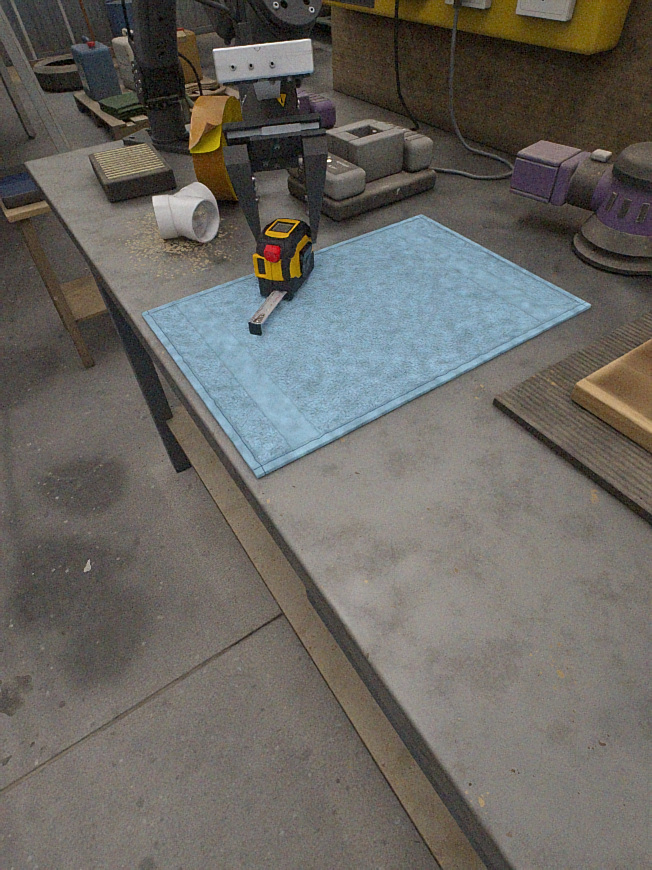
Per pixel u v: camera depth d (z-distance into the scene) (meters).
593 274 0.604
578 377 0.471
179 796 1.017
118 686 1.163
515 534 0.371
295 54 0.457
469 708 0.295
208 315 0.573
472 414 0.456
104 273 0.655
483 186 0.787
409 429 0.446
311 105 0.892
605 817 0.258
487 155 0.864
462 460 0.420
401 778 0.834
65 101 4.575
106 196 0.824
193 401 0.483
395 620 0.332
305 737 1.077
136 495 1.532
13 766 1.064
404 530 0.377
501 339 0.520
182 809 1.002
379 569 0.357
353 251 0.658
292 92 0.530
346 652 0.471
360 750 1.057
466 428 0.444
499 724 0.289
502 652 0.315
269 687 1.148
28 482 1.584
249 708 1.120
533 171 0.635
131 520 1.471
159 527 1.451
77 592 1.326
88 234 0.733
